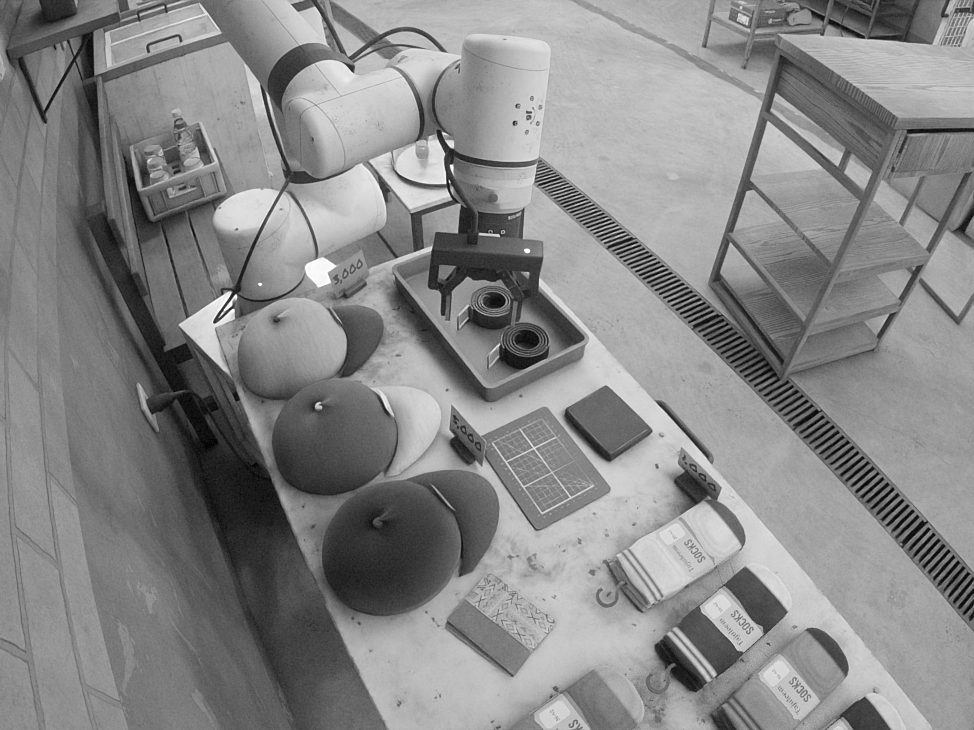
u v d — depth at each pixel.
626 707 0.692
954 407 1.946
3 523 0.436
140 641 0.642
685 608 0.802
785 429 1.887
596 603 0.808
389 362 1.075
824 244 1.740
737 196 2.005
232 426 1.609
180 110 2.002
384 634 0.777
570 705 0.699
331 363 1.029
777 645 0.763
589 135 3.026
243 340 1.001
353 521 0.780
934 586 1.523
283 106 0.700
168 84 1.911
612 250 2.437
